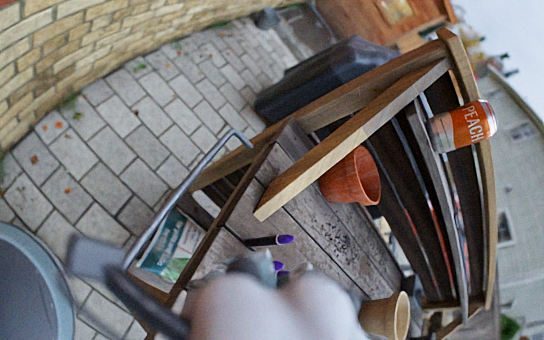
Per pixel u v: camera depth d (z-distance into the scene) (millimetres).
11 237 432
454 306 838
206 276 172
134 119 1096
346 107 440
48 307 461
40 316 428
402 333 457
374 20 3547
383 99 334
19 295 394
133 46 1015
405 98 310
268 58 2139
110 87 1022
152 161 1128
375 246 652
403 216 635
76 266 66
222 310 78
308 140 522
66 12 414
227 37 1787
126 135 1050
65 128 818
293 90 1362
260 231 357
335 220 520
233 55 1788
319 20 3444
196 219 951
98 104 962
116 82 1047
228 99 1624
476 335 2650
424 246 687
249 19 2113
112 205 931
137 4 716
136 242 304
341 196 471
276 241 283
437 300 915
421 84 303
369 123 320
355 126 333
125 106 1069
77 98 865
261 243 304
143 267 719
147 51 1216
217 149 452
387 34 3635
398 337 447
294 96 1427
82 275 67
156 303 79
